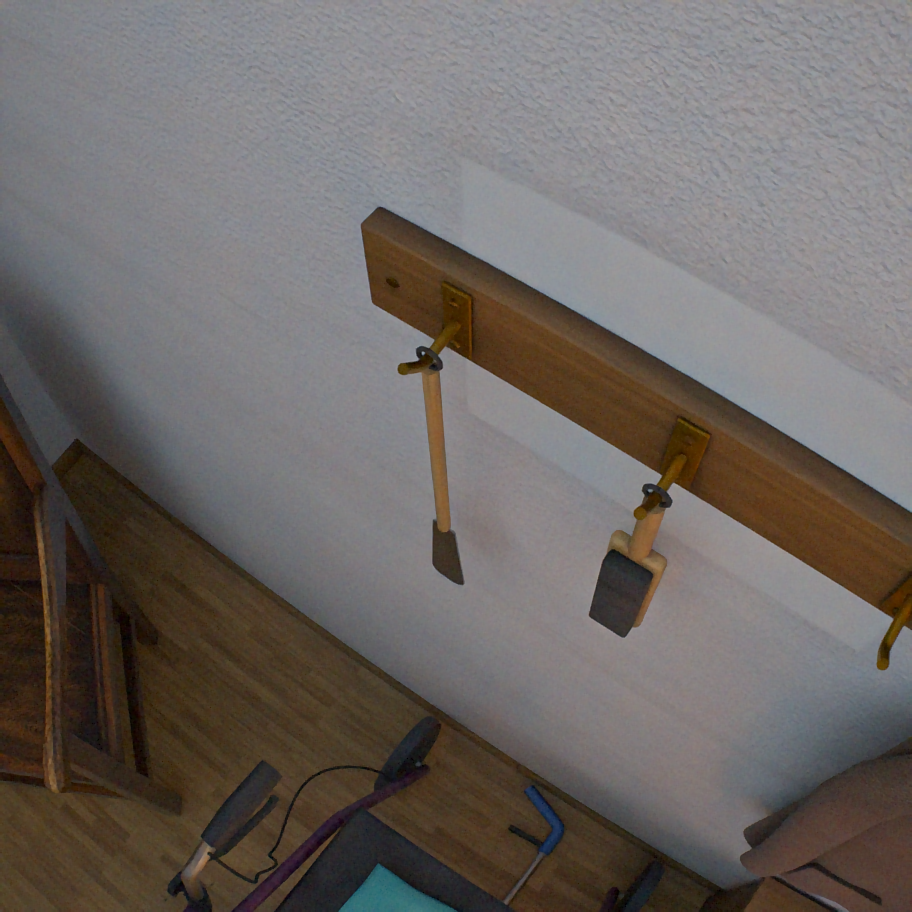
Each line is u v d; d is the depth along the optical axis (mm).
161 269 1007
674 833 1604
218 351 1092
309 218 730
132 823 1874
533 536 943
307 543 1526
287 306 880
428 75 521
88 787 1698
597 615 799
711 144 440
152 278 1046
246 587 2124
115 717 1600
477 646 1380
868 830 812
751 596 764
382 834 1344
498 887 1832
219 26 596
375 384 894
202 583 2127
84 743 1413
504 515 946
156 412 1502
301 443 1158
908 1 313
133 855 1842
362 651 1956
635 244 532
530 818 1898
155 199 876
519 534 960
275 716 1993
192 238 893
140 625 1931
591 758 1509
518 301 617
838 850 911
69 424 2152
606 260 558
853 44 346
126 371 1430
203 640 2067
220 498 1678
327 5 520
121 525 2189
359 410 966
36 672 1630
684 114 435
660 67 421
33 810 1874
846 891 986
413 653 1674
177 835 1867
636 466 720
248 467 1396
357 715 1997
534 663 1275
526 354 648
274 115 645
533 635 1184
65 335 1518
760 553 704
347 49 543
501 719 1670
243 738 1969
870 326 464
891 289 436
